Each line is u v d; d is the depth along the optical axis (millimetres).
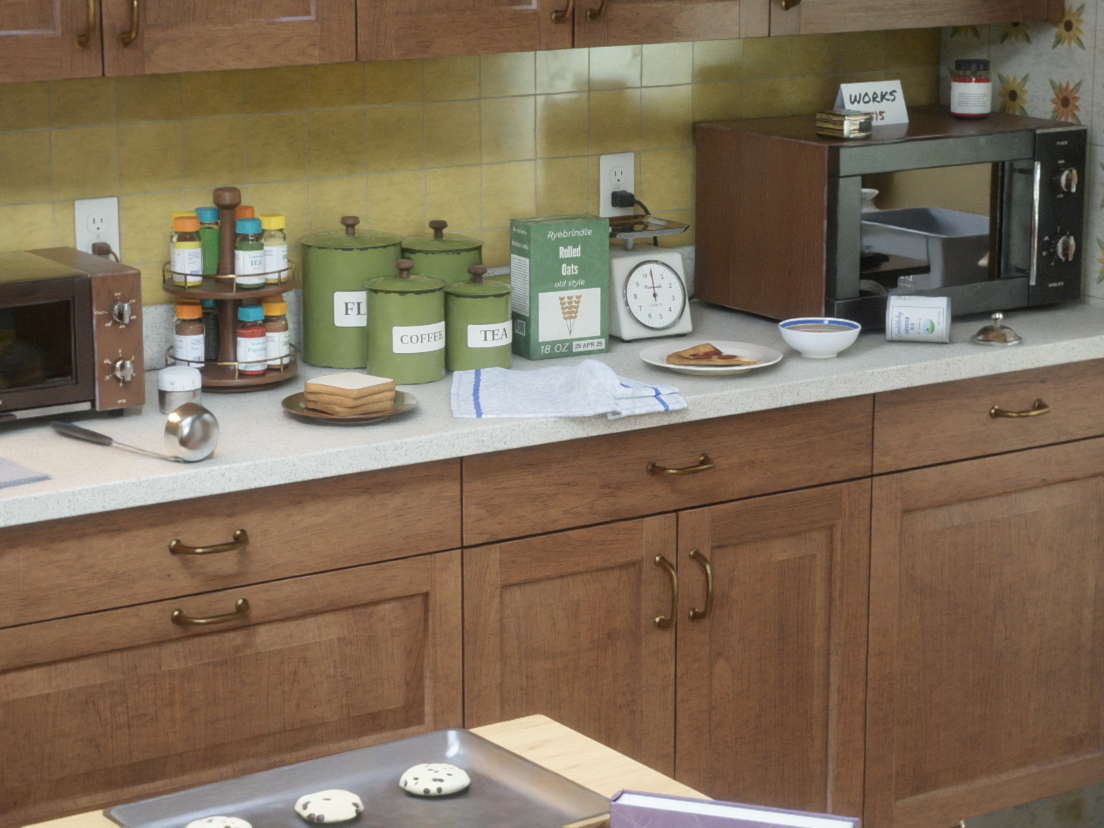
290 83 4252
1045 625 4566
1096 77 4672
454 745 2499
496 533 3901
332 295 4182
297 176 4289
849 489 4264
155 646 3634
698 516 4104
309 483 3712
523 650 3969
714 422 4088
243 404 3960
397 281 4080
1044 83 4779
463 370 4171
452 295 4157
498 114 4478
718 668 4189
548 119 4534
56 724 3565
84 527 3534
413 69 4372
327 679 3787
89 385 3812
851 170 4363
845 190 4364
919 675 4424
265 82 4228
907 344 4396
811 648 4282
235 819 2304
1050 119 4704
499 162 4496
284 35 3880
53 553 3516
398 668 3851
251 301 4268
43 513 3461
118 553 3568
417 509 3818
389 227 4401
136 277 3825
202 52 3813
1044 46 4768
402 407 3858
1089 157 4710
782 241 4491
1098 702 4683
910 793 4471
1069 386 4493
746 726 4236
